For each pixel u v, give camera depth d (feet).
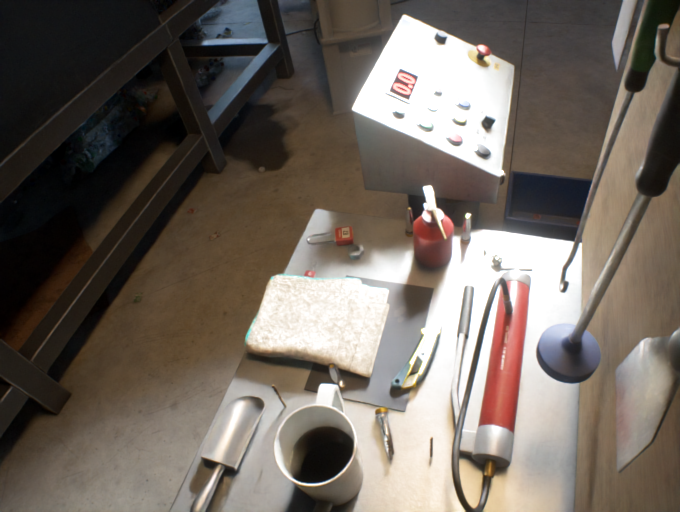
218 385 5.890
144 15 6.338
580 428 1.962
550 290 2.928
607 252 2.009
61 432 5.714
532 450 2.310
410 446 2.426
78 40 5.402
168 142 9.862
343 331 2.822
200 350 6.279
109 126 10.312
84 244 8.067
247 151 9.163
